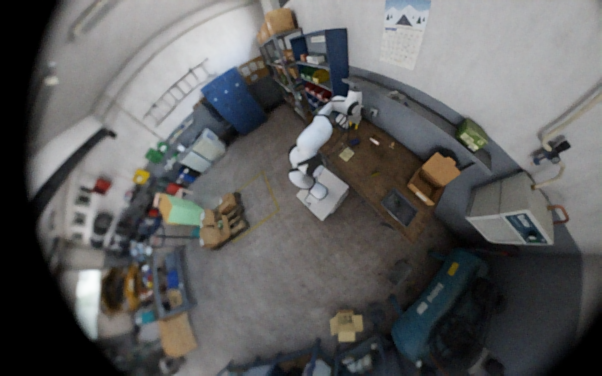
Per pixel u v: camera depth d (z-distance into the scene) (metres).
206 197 1.618
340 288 0.811
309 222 1.421
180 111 1.210
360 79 0.952
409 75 0.614
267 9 1.150
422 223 0.621
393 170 0.926
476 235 0.553
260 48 1.904
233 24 1.103
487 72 0.215
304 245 1.214
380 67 0.754
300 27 1.040
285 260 1.062
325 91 1.366
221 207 1.244
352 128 1.256
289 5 0.818
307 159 0.441
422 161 0.933
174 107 1.047
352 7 0.501
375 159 1.012
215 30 0.929
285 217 1.470
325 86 1.165
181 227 1.008
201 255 0.793
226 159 2.280
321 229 1.352
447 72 0.399
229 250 1.024
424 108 0.643
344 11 0.565
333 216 1.457
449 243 0.882
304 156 0.466
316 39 1.008
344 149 1.112
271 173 1.957
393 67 0.669
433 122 0.558
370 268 0.955
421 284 0.647
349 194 1.634
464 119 0.449
